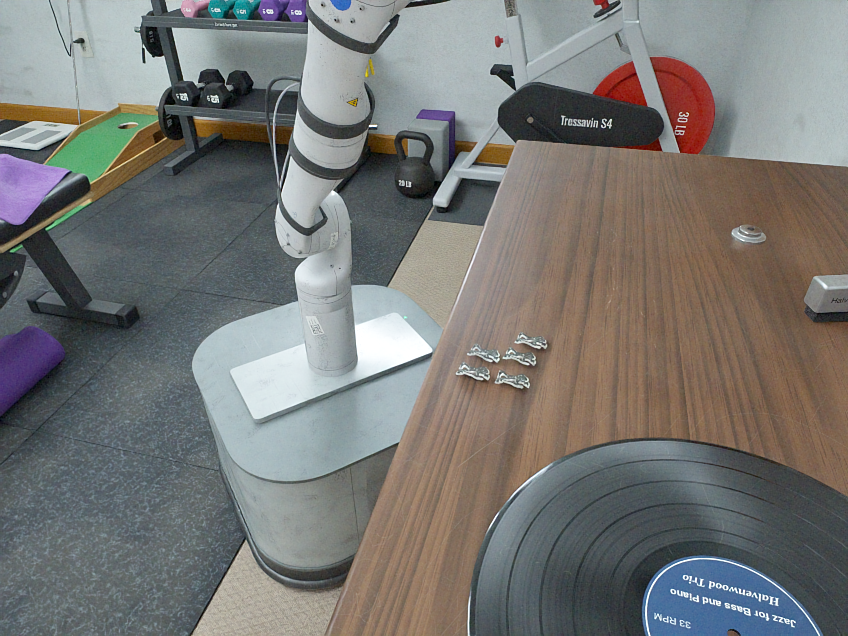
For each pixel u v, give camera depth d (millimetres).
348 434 1011
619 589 371
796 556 387
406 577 382
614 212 778
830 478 439
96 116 3101
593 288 639
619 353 554
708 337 571
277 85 2770
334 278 1001
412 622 359
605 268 671
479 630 352
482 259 689
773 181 848
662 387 517
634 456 454
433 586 377
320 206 934
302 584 1094
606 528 405
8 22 2939
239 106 2510
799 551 390
